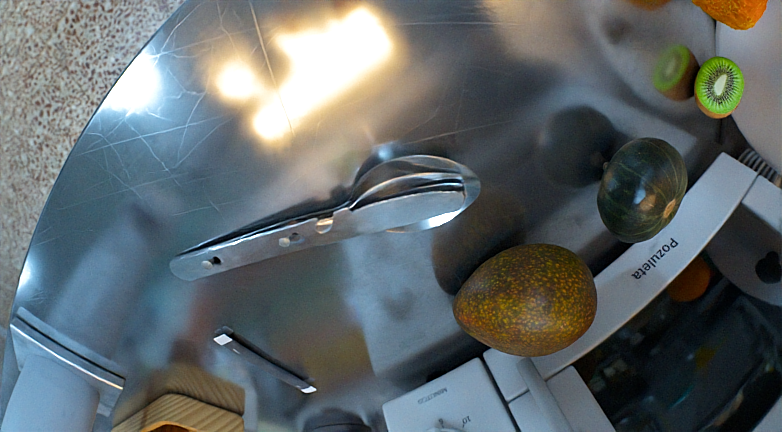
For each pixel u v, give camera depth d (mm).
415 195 146
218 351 199
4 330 984
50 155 709
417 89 135
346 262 178
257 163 136
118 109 105
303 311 193
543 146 168
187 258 147
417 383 289
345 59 122
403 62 128
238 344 192
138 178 123
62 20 524
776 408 62
